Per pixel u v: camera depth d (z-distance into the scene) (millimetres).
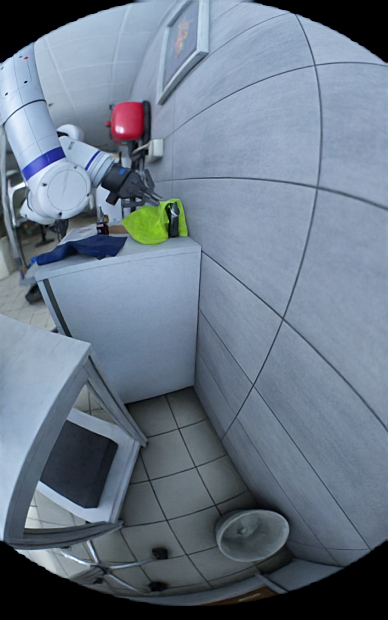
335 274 181
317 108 107
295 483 255
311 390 237
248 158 256
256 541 235
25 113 96
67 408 234
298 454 258
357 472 124
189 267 529
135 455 535
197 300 607
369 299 144
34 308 1433
